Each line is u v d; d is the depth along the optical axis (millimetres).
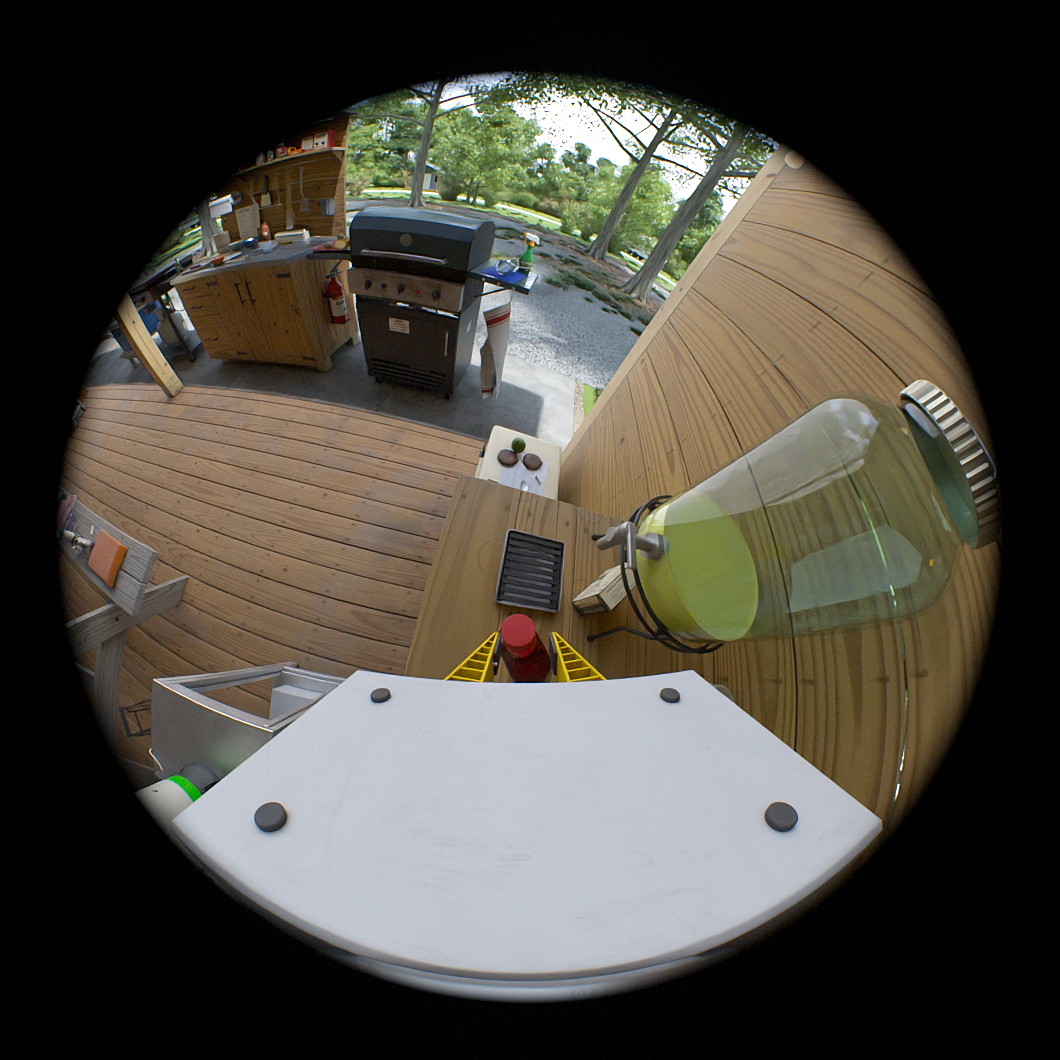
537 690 71
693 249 22982
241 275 595
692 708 55
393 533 1220
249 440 1096
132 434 679
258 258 576
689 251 25191
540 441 1218
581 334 2871
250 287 687
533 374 2108
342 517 1176
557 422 1929
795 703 209
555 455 1212
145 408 764
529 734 52
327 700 55
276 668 688
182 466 863
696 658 391
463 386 1775
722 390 445
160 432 817
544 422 1881
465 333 1318
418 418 1535
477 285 1115
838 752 129
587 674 116
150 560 427
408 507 1296
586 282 4162
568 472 1394
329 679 785
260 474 1066
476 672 114
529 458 1129
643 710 58
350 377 1496
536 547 422
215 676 397
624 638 425
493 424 1709
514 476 1085
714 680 344
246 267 561
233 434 1063
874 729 104
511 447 1113
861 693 136
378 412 1458
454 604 361
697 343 531
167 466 810
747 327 369
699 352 522
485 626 363
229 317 803
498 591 387
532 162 17656
